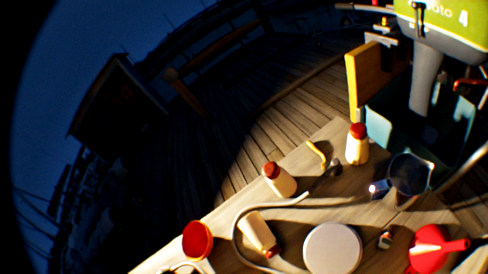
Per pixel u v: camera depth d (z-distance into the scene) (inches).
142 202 52.56
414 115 22.17
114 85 105.96
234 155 69.03
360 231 11.77
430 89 16.37
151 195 80.58
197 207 61.28
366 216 12.23
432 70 13.76
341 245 10.81
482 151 7.05
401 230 10.26
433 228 8.25
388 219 11.26
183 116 119.28
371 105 24.32
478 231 18.14
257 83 97.31
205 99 117.80
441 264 6.32
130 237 66.17
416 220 10.03
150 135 138.18
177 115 128.27
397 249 9.60
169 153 96.14
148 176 94.36
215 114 95.49
